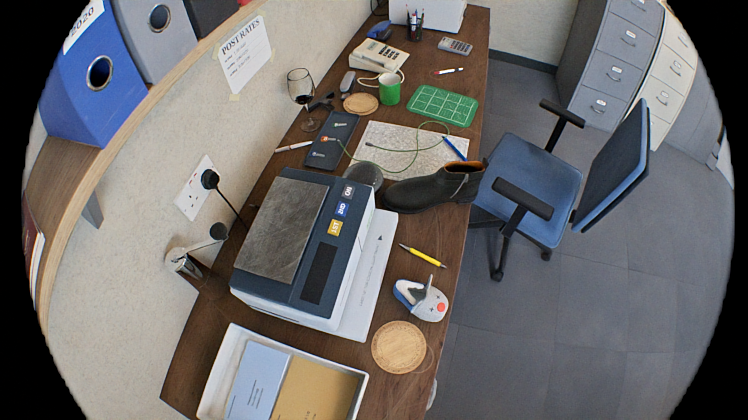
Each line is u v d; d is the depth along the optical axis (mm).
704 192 1737
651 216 1658
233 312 754
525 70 2461
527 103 2218
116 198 472
